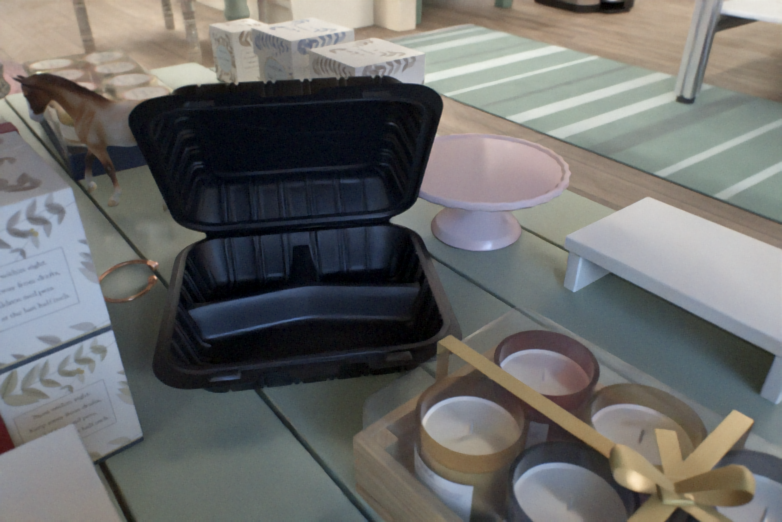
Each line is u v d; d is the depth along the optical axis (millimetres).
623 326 561
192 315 534
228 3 1249
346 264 631
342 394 491
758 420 467
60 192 345
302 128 546
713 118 1574
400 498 368
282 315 561
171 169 515
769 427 461
